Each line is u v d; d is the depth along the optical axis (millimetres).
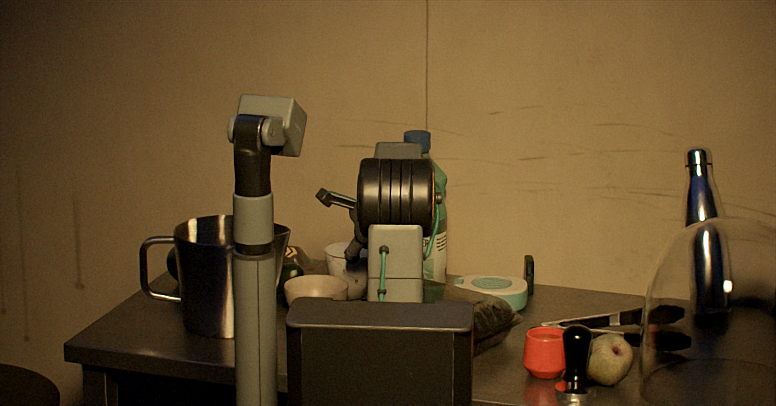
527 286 3269
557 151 3273
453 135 3325
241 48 3409
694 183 3152
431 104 3323
